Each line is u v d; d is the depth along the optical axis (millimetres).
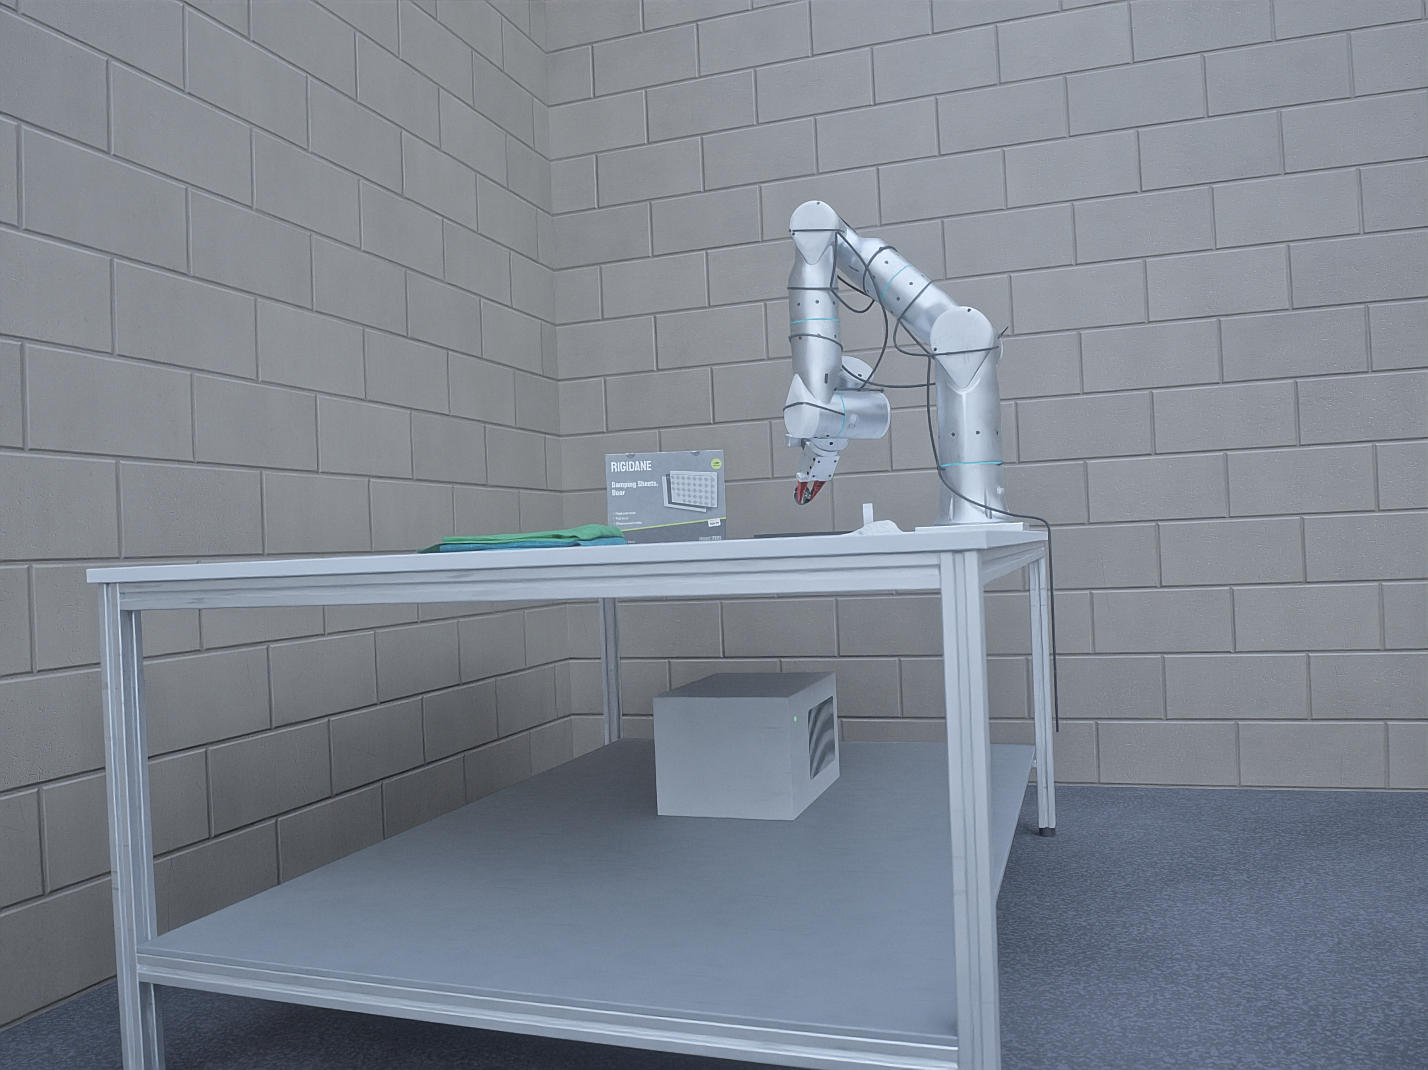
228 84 2462
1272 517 3216
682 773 2268
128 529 2160
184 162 2331
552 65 3983
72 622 2028
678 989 1366
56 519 2004
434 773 3136
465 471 3364
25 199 1962
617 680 3266
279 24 2630
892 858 1898
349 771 2778
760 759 2213
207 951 1557
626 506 2965
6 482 1910
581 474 3956
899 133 3570
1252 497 3233
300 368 2666
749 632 3752
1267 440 3218
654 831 2154
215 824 2341
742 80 3745
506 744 3527
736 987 1365
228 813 2379
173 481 2274
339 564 1448
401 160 3102
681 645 3834
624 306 3895
